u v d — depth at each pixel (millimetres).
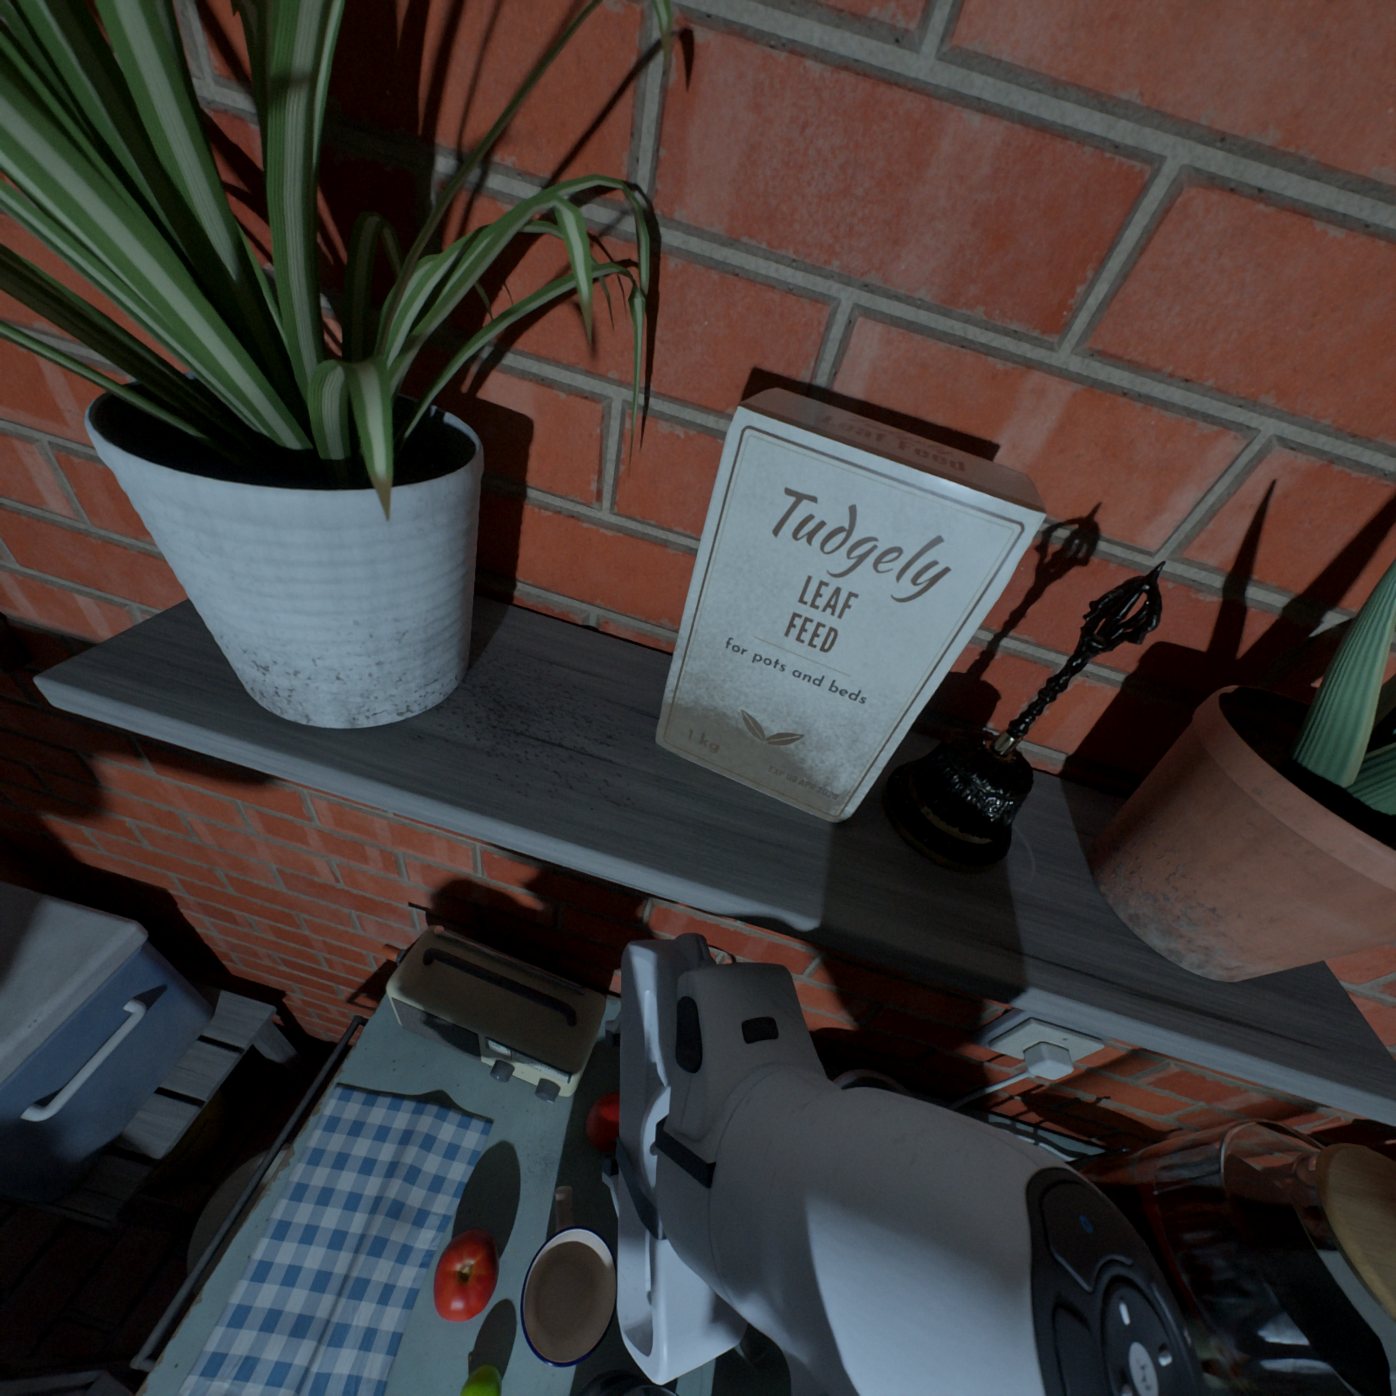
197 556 203
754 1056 256
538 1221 602
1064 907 304
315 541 202
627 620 391
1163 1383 132
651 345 279
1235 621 307
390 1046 687
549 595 391
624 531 347
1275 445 256
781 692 269
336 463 217
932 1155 165
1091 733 371
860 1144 180
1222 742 252
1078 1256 138
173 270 137
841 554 220
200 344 163
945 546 205
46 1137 767
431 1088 666
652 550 349
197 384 244
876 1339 146
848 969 628
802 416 213
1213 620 309
